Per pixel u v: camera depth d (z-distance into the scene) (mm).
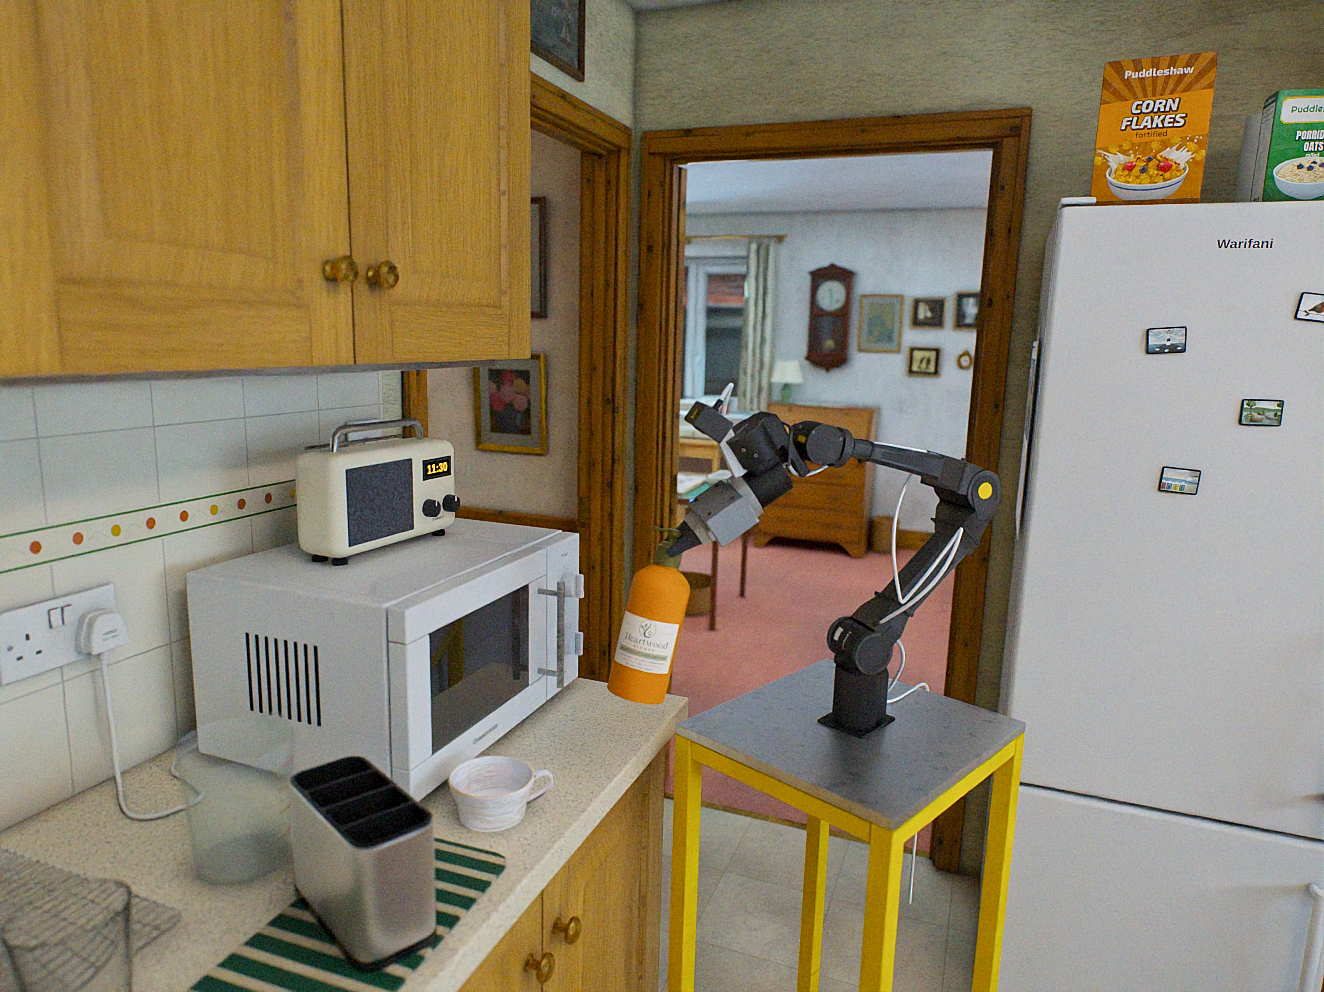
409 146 1121
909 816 1070
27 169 692
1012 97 2160
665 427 2662
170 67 800
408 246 1139
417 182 1142
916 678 3952
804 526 6172
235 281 896
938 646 4374
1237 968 1684
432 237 1182
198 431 1231
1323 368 1483
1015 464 2292
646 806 1424
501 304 1370
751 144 2392
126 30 758
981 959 1386
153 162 793
